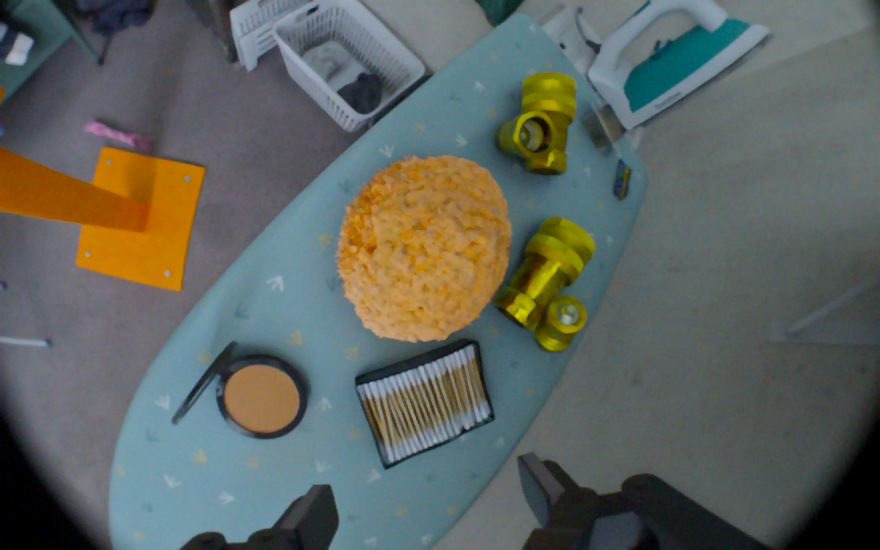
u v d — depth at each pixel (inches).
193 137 34.75
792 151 10.63
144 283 29.57
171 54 33.95
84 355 23.60
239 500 6.60
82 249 25.64
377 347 9.59
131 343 27.33
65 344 22.41
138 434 5.74
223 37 32.19
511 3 23.40
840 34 9.61
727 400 7.14
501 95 13.37
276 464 7.47
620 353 12.34
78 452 19.10
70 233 25.26
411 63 40.67
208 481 6.35
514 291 10.49
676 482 6.39
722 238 11.88
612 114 15.10
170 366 6.77
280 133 40.06
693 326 10.34
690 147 18.21
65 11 21.67
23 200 10.69
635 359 11.49
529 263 11.07
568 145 14.74
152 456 5.75
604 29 23.34
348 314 9.39
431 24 35.26
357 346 9.33
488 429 10.73
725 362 8.16
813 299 6.52
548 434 11.72
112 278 27.55
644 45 21.99
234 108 37.61
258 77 39.50
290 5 34.10
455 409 9.58
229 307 7.90
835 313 5.50
